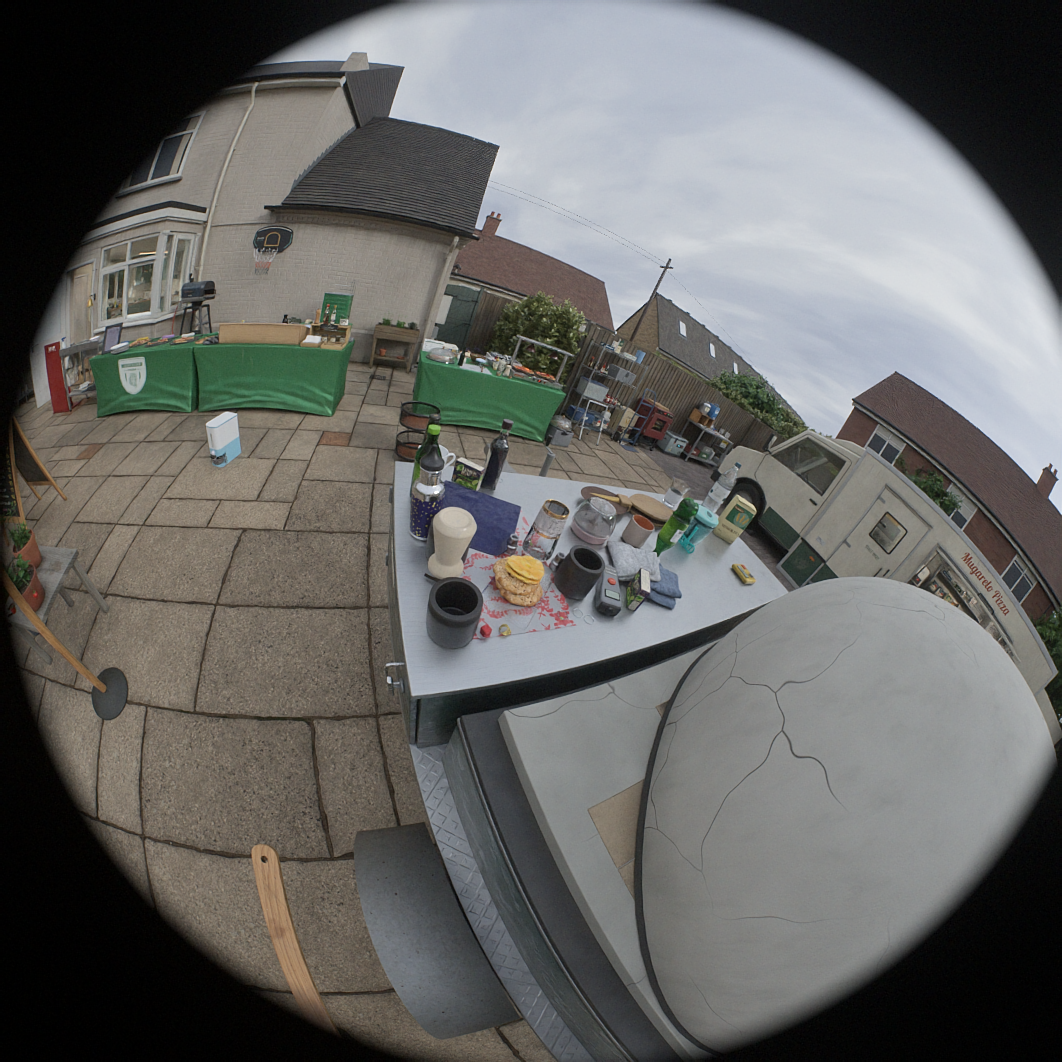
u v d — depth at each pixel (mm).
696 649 728
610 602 701
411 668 446
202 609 946
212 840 311
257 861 140
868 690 230
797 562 3880
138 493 1009
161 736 442
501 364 3588
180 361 1462
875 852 89
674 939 153
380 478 2341
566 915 234
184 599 906
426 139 2962
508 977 234
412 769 980
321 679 1087
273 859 158
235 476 1637
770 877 145
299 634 1182
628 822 352
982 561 1478
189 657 758
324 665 1142
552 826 325
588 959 170
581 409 5419
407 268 3785
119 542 746
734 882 167
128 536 815
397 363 4844
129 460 1064
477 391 3369
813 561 3659
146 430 1338
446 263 3897
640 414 5774
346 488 2089
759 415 8437
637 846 316
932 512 2139
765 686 355
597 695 537
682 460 6815
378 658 1301
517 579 632
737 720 347
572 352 4575
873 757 167
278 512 1633
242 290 2593
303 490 1877
